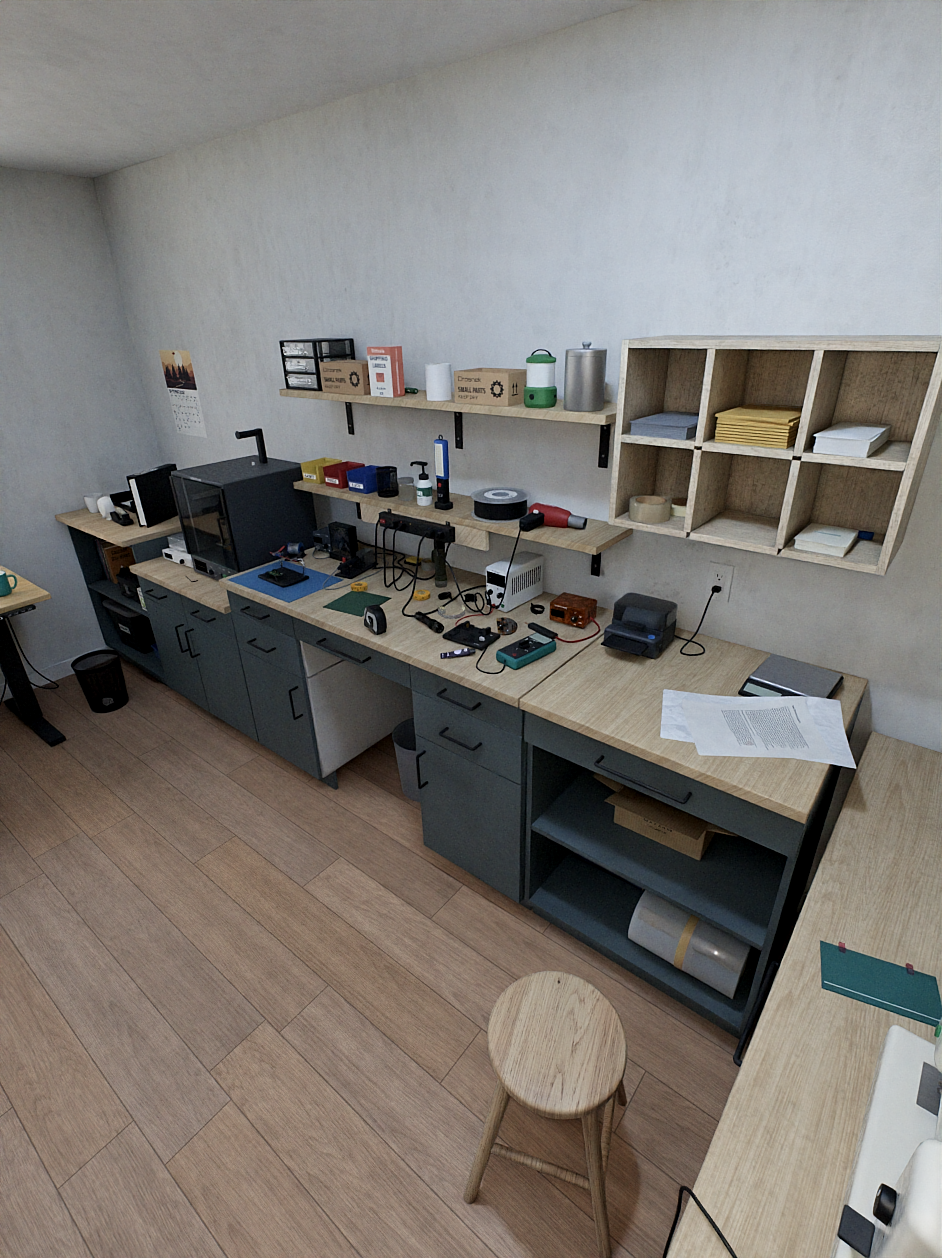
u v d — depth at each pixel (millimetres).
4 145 2497
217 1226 1404
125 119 2214
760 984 1550
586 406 1691
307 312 2513
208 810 2594
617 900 2013
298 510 2725
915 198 1298
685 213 1566
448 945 2015
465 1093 1632
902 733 1697
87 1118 1600
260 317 2700
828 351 1307
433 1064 1697
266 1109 1609
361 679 2614
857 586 1633
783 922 1607
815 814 1451
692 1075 1658
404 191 2038
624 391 1563
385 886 2229
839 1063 971
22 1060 1730
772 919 1455
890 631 1624
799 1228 798
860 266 1393
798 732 1489
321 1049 1738
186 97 2010
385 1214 1416
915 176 1286
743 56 1386
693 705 1594
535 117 1704
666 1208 1414
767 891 1645
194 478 2541
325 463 2668
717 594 1873
